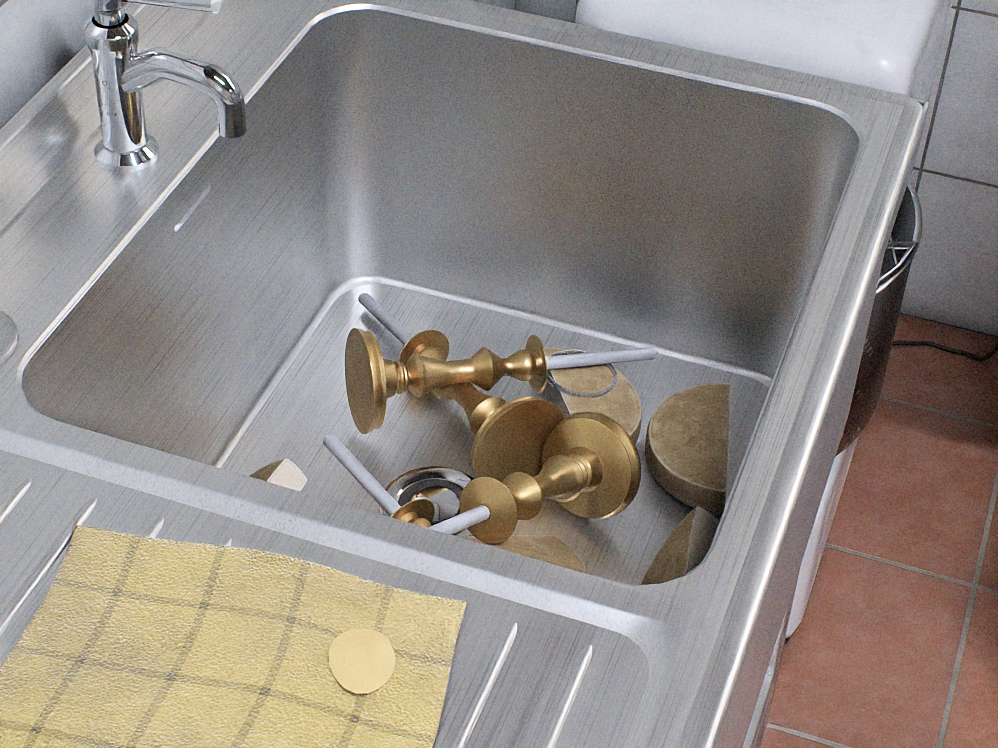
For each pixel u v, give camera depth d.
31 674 0.999
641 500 1.504
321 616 1.038
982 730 2.082
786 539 1.115
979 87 2.365
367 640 1.021
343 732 0.978
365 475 1.432
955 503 2.352
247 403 1.556
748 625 1.038
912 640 2.178
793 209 1.510
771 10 1.702
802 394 1.187
